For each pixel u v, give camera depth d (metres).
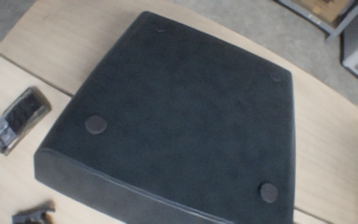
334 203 0.239
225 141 0.146
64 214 0.196
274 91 0.186
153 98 0.151
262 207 0.127
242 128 0.155
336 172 0.252
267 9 1.560
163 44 0.184
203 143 0.141
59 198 0.200
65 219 0.195
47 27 0.255
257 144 0.151
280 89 0.190
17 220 0.176
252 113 0.166
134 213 0.126
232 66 0.190
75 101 0.137
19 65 0.236
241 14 1.496
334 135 0.267
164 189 0.120
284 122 0.169
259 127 0.160
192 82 0.168
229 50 0.202
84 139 0.124
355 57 1.354
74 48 0.251
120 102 0.143
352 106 0.288
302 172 0.245
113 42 0.260
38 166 0.124
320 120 0.271
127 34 0.183
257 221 0.121
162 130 0.139
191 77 0.170
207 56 0.189
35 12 0.260
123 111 0.140
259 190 0.131
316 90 0.284
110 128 0.132
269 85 0.189
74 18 0.264
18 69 0.233
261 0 1.583
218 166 0.135
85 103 0.136
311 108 0.274
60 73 0.239
